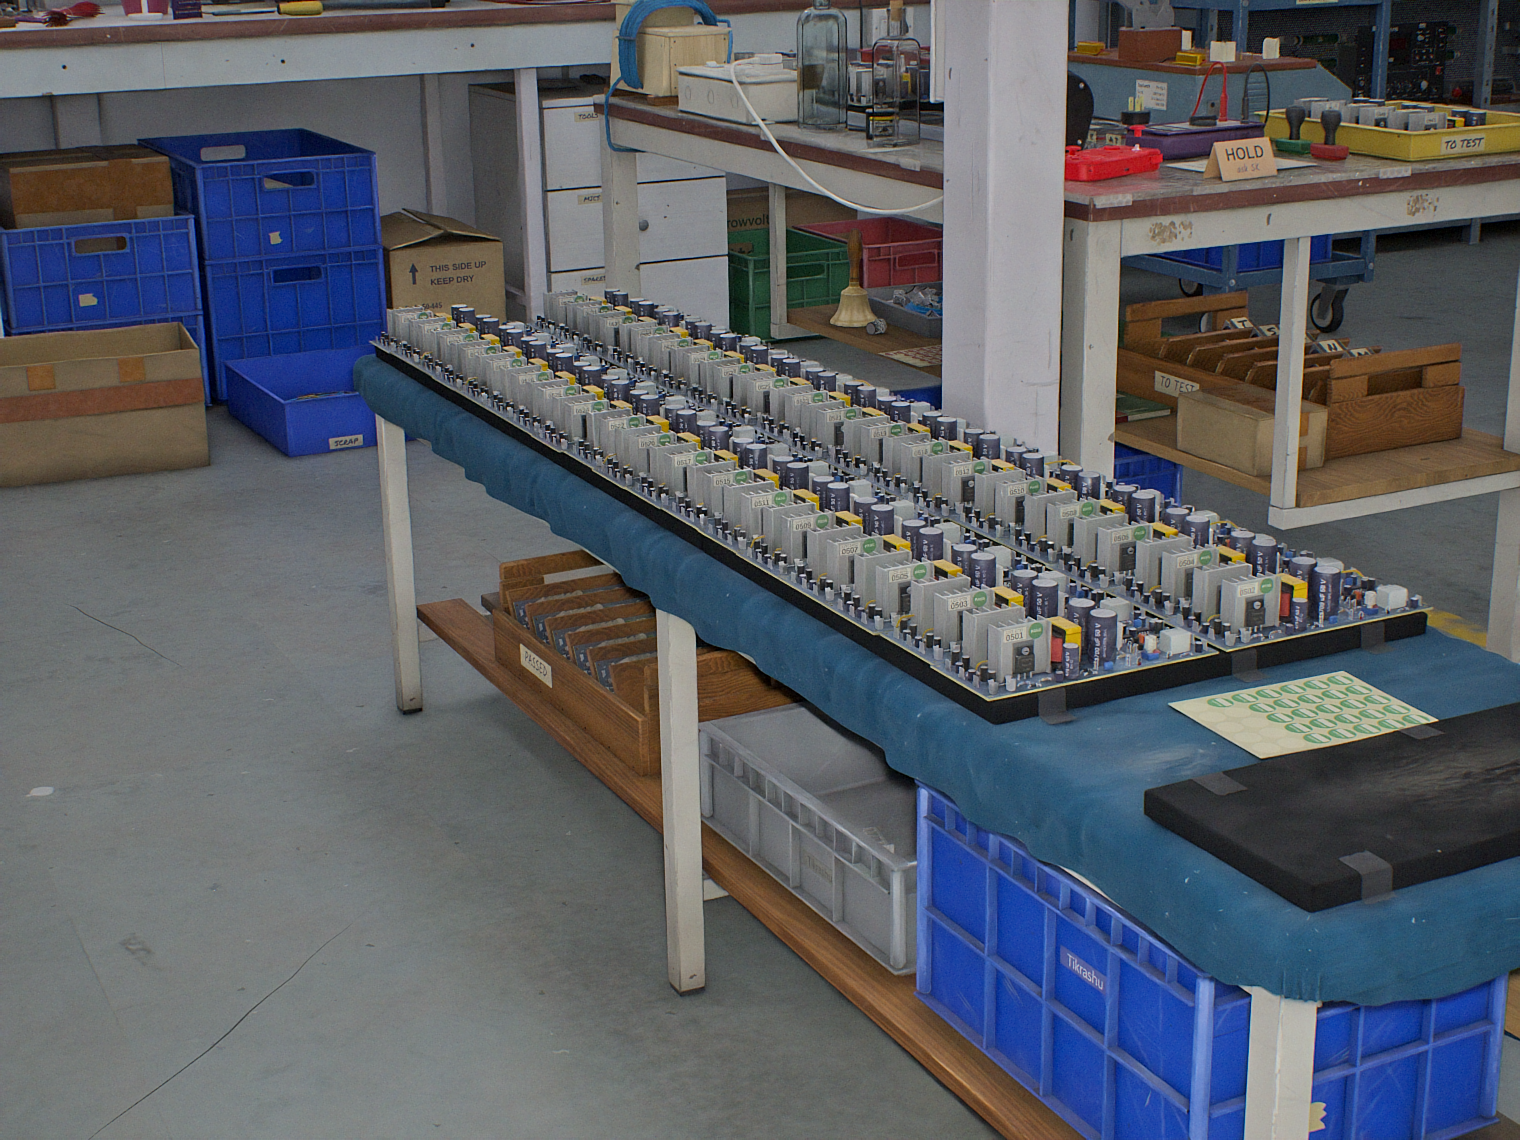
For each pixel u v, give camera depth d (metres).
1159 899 1.428
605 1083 2.117
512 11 4.834
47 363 4.215
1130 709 1.665
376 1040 2.203
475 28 4.819
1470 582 3.533
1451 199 2.672
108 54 4.489
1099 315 2.481
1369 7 6.839
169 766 2.896
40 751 2.954
